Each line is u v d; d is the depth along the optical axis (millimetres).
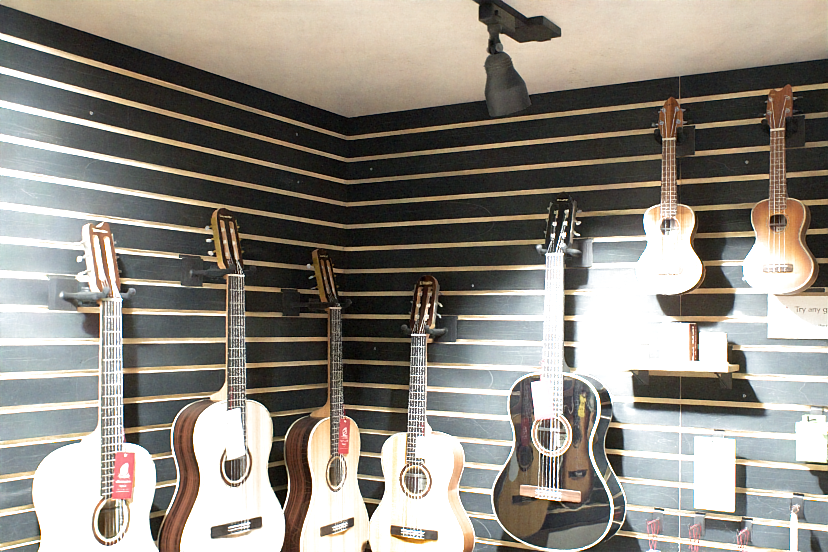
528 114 2871
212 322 2653
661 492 2602
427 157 3054
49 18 2185
